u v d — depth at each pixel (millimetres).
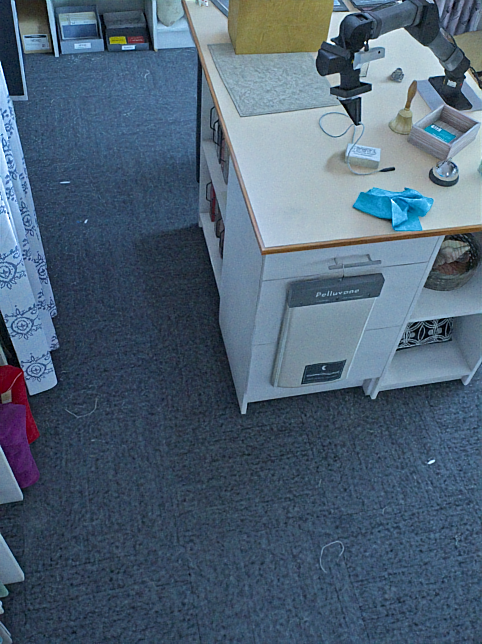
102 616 2021
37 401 2457
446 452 2438
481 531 2263
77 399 2473
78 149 3345
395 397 2569
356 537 2222
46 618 2008
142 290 2813
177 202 3156
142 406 2473
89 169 3259
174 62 3877
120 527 2191
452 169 1928
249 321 2111
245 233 2002
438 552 2209
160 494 2269
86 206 3100
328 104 2161
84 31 3947
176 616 2035
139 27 3992
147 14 4056
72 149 3342
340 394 2561
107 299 2771
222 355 2636
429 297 2247
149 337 2667
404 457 2414
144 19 4076
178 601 2062
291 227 1806
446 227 1846
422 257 1934
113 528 2187
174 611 2043
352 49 1819
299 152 2005
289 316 1954
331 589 2114
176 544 2169
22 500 2225
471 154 2053
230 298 2400
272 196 1877
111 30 3973
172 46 3963
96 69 3782
